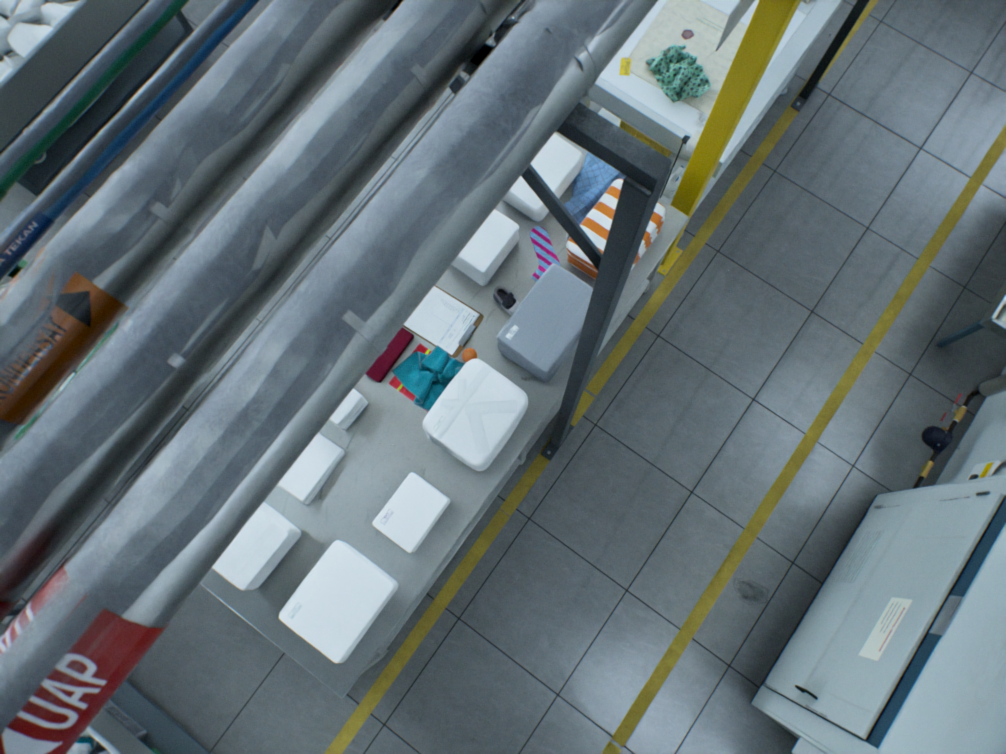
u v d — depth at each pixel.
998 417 3.646
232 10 1.096
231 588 2.930
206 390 4.038
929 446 3.642
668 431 3.964
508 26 3.344
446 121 0.997
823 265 4.171
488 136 0.988
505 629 3.741
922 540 2.999
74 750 2.943
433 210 0.966
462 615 3.758
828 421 3.968
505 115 0.995
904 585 2.899
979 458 3.554
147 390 0.935
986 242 4.193
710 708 3.649
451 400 2.919
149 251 1.000
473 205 0.998
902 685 2.527
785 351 4.061
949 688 2.452
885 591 3.008
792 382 4.019
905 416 3.971
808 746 2.841
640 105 3.402
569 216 1.497
